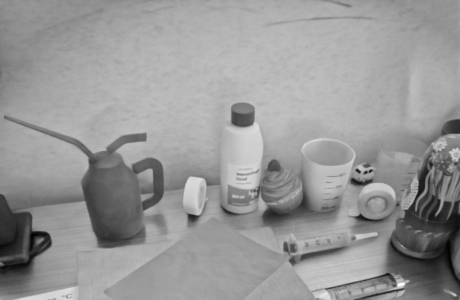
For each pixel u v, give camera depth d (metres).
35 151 0.700
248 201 0.728
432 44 0.766
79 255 0.654
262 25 0.668
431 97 0.837
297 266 0.669
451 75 0.818
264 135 0.791
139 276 0.633
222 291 0.621
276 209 0.732
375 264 0.680
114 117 0.698
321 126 0.812
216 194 0.776
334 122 0.814
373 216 0.746
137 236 0.695
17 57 0.610
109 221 0.662
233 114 0.644
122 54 0.642
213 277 0.639
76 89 0.656
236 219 0.734
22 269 0.637
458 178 0.594
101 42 0.625
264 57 0.700
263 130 0.784
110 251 0.663
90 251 0.661
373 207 0.748
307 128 0.806
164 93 0.694
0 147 0.682
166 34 0.640
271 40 0.686
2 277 0.625
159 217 0.728
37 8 0.580
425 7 0.720
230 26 0.656
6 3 0.568
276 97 0.750
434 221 0.635
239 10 0.646
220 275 0.642
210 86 0.706
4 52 0.602
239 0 0.637
